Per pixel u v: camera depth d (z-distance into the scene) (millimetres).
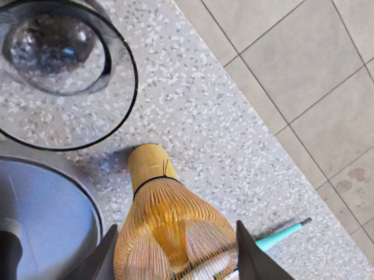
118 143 294
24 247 301
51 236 303
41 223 296
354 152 1531
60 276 321
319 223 383
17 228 289
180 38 273
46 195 288
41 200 289
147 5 259
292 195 360
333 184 1573
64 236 306
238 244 225
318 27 1273
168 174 265
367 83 1412
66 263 317
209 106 301
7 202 282
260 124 319
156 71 279
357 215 1681
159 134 300
